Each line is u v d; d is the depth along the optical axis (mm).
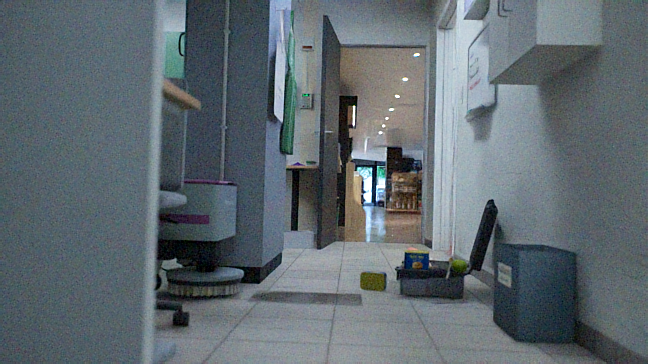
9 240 515
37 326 558
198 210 2304
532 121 2302
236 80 2833
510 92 2636
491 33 2243
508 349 1689
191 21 2857
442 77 4954
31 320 549
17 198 525
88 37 637
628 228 1484
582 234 1777
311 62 5605
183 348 1604
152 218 939
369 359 1545
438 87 4953
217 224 2312
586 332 1711
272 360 1511
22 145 530
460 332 1890
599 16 1672
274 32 3016
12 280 521
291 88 3400
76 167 620
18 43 521
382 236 6514
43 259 565
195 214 2304
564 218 1930
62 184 594
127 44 728
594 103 1714
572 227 1859
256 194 2807
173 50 5377
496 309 2028
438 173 4926
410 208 16751
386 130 14327
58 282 591
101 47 665
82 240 635
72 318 618
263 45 2832
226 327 1870
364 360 1534
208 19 2853
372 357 1565
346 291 2649
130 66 738
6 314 514
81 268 634
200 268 2449
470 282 3049
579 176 1812
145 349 922
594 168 1702
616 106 1570
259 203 2805
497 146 2847
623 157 1522
